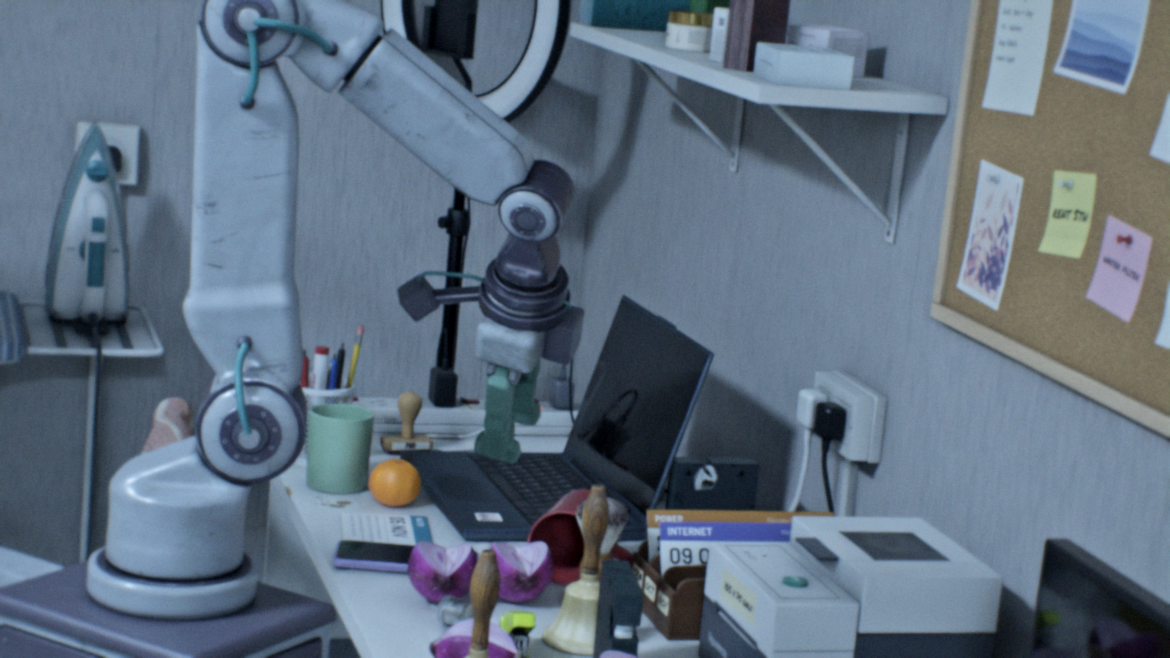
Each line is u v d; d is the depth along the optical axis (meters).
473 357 3.525
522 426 2.968
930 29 2.348
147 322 3.142
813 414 2.473
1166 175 1.878
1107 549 1.971
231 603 1.636
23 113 3.256
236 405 1.609
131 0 3.263
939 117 2.320
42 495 3.385
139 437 3.406
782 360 2.714
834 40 2.395
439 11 3.157
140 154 3.314
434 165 1.622
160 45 3.288
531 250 1.643
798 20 2.701
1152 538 1.901
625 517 2.280
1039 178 2.087
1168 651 1.542
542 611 2.282
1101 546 1.981
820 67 2.263
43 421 3.361
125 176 3.280
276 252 1.605
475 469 2.723
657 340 2.672
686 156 3.077
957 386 2.260
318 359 2.747
